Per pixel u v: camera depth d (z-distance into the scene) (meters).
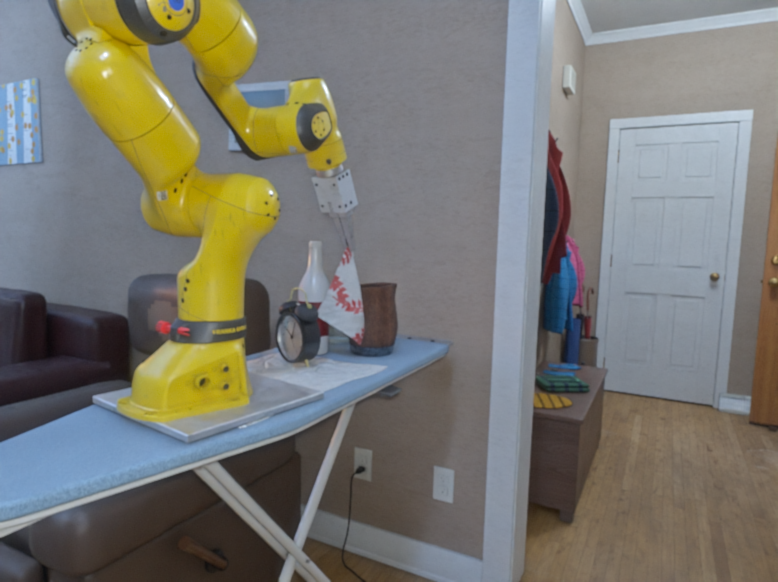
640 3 3.498
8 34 2.778
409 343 1.506
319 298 1.316
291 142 1.019
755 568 1.967
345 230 1.240
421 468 1.868
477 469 1.771
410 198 1.803
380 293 1.318
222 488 1.036
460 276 1.743
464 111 1.692
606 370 3.011
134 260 2.470
